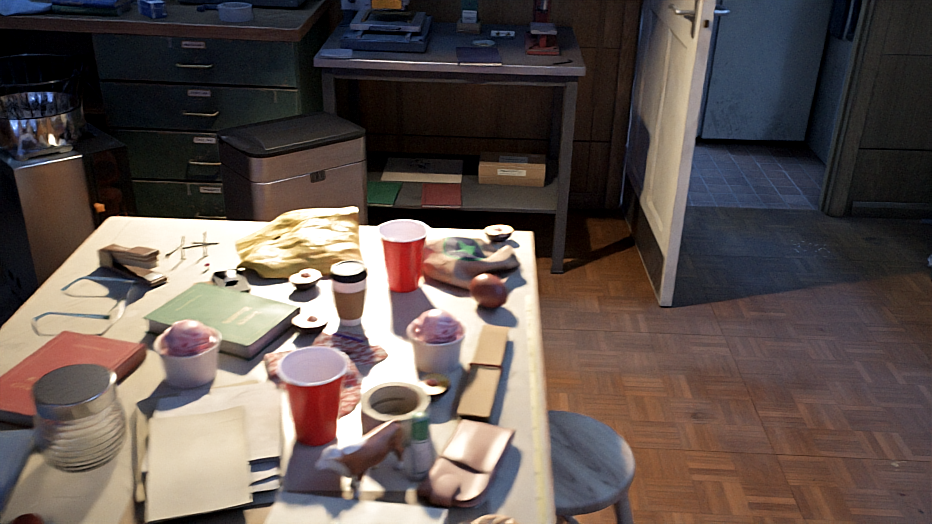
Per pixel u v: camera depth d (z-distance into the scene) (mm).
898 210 4007
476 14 3492
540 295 3299
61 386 1206
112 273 1741
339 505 1124
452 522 1159
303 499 1132
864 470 2473
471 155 3873
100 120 3878
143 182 3324
